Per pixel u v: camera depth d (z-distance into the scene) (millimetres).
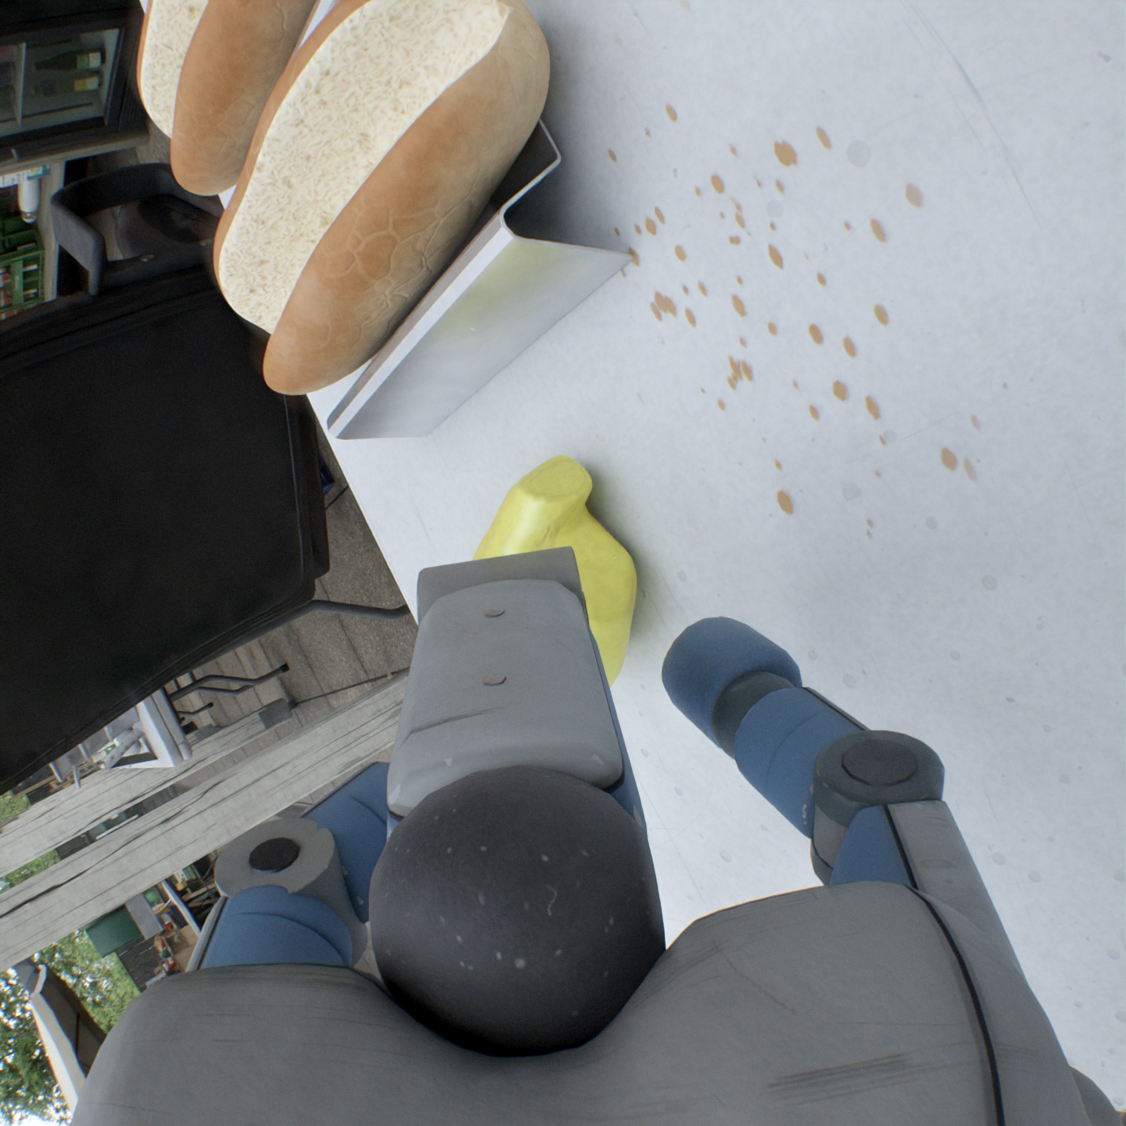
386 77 174
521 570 104
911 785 116
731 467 190
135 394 771
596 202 186
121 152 2496
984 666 159
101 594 844
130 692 932
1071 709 146
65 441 724
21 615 755
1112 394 119
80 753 1360
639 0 153
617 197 181
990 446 141
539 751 63
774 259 158
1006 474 140
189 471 880
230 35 187
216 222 936
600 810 56
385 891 53
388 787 65
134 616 899
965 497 148
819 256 151
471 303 190
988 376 136
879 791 116
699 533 206
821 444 169
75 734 878
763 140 148
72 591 805
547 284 189
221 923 107
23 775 825
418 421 264
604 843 54
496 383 242
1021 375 131
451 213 178
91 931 1045
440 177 163
